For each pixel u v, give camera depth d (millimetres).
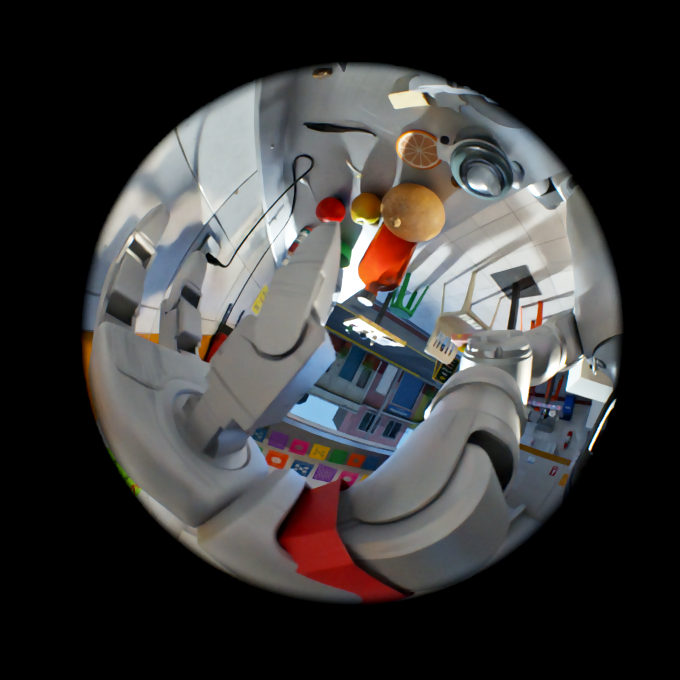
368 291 357
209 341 532
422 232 278
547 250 756
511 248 1016
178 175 106
